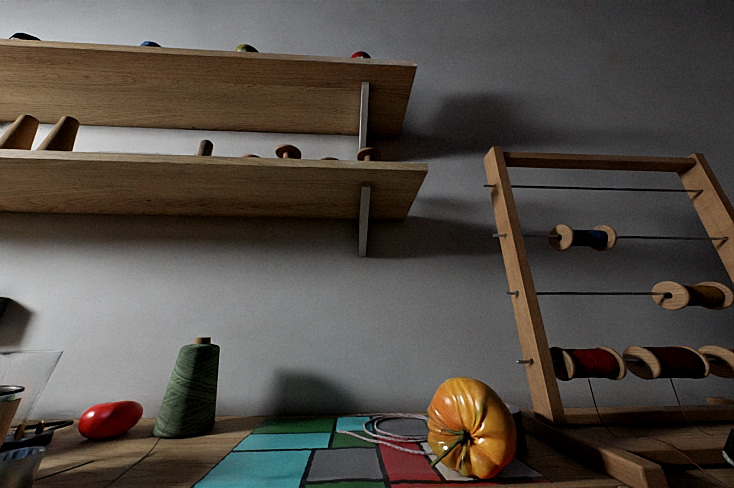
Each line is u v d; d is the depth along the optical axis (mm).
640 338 670
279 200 636
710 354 483
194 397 463
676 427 478
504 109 931
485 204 786
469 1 1152
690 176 627
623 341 665
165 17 1001
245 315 635
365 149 613
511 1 1170
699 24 1190
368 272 691
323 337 627
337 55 981
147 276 654
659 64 1071
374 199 633
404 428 477
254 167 511
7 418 301
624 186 840
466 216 768
